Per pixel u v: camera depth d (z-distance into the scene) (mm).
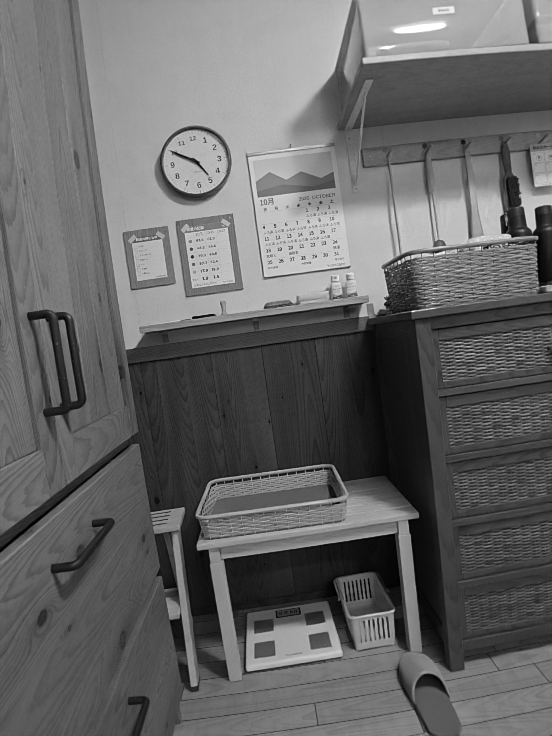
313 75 1569
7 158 642
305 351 1619
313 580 1670
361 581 1576
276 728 1113
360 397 1634
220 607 1285
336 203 1589
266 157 1573
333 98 1576
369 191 1599
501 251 1160
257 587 1666
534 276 1173
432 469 1177
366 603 1578
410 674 1161
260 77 1565
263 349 1614
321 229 1593
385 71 1228
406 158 1580
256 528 1281
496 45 1236
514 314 1167
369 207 1603
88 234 971
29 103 749
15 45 700
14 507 550
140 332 1499
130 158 1569
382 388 1579
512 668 1190
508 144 1586
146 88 1556
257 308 1613
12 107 672
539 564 1220
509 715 1043
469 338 1185
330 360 1623
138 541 1003
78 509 730
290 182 1581
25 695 505
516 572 1210
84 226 952
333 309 1621
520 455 1199
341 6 1557
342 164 1591
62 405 659
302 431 1636
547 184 1581
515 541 1222
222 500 1586
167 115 1564
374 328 1572
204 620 1629
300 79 1569
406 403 1362
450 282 1164
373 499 1419
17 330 628
